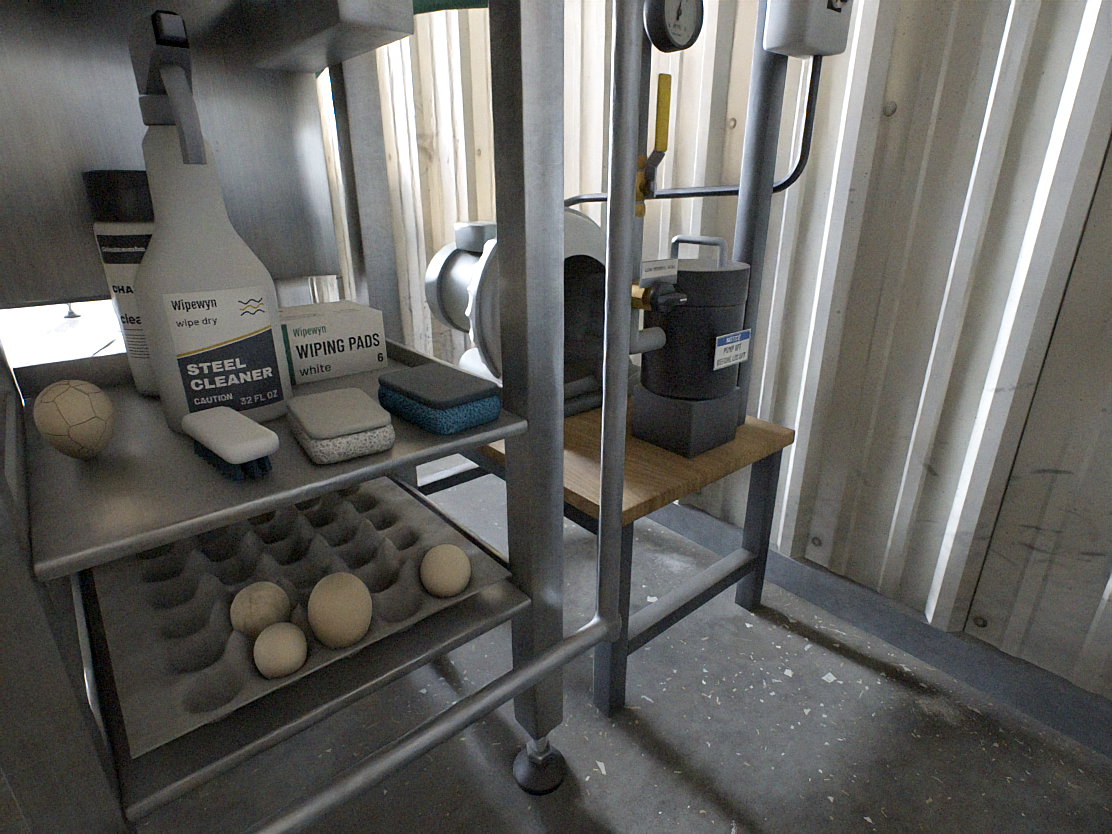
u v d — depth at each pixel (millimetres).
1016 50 628
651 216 1047
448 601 521
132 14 546
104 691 460
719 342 703
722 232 948
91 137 550
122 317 525
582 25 1062
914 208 735
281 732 427
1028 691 746
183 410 455
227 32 594
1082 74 584
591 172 1130
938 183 712
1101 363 635
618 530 553
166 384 449
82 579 601
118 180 487
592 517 677
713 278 679
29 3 502
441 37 1389
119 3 538
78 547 321
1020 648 760
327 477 399
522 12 396
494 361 836
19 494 347
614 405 507
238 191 637
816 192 822
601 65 1029
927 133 705
